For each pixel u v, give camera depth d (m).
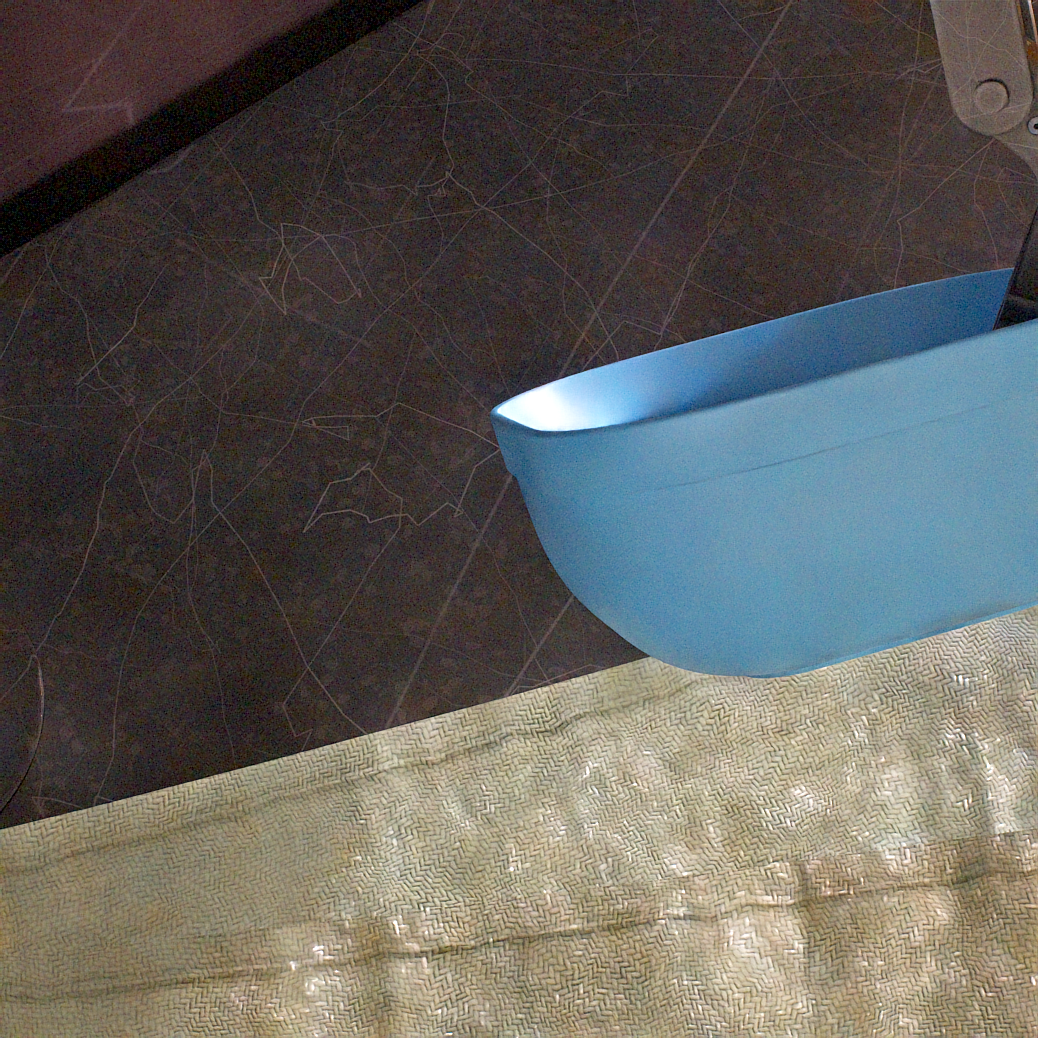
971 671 0.435
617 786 0.422
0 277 0.477
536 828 0.418
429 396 0.464
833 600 0.342
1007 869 0.414
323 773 0.422
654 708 0.430
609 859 0.415
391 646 0.437
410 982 0.402
